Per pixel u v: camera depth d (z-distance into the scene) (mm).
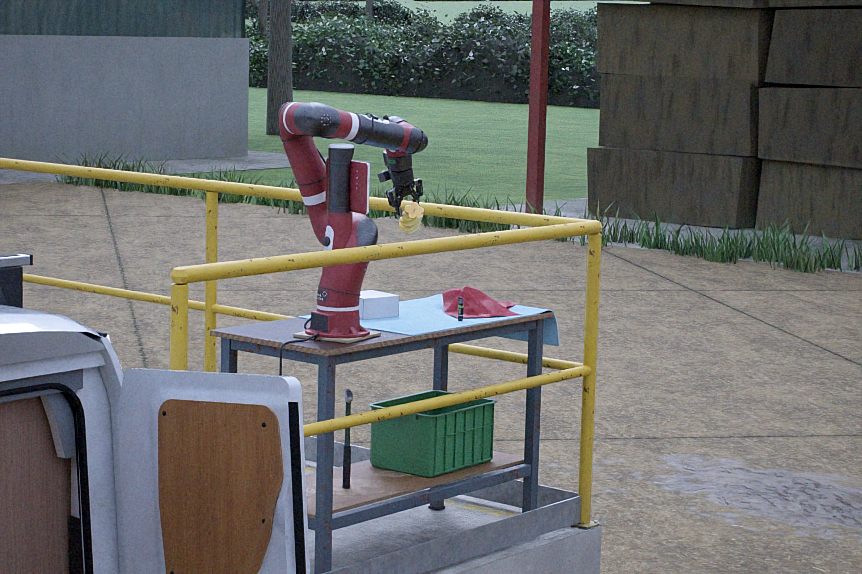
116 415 4992
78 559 4966
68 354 4816
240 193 8047
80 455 4927
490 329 6690
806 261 19572
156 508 4850
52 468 4948
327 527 6128
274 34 39096
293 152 6284
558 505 6971
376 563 6199
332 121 6128
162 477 4815
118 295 8581
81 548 4951
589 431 7045
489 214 7230
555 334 6981
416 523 7079
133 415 4876
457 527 7039
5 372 4698
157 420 4815
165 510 4820
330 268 6188
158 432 4808
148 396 4840
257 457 4629
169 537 4820
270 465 4608
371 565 6181
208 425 4710
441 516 7188
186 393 4759
